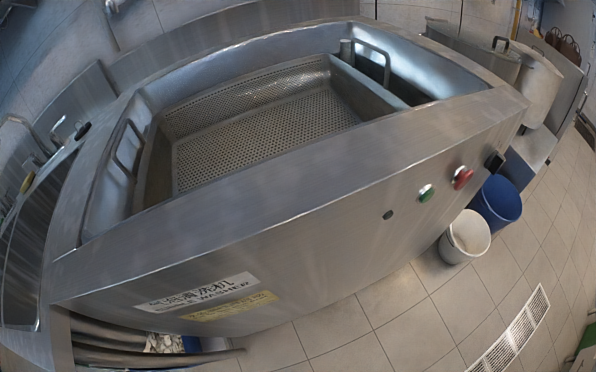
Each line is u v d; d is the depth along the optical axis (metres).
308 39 0.514
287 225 0.160
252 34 0.504
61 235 0.164
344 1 0.511
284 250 0.191
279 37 0.483
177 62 0.475
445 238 0.821
